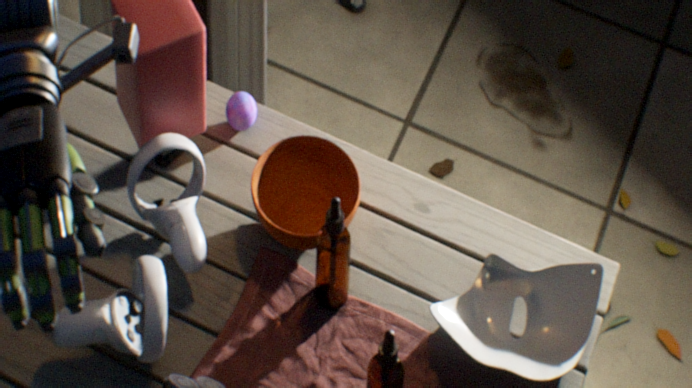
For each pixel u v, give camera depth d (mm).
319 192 1524
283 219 1505
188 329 1428
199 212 1517
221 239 1498
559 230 2497
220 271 1473
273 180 1513
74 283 1028
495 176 2562
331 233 1390
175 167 1552
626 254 2476
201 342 1420
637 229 2511
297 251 1494
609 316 2396
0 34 1127
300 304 1453
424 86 2685
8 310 1031
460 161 2579
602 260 1513
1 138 1076
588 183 2567
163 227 1449
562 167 2585
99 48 1650
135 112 1454
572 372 1427
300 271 1477
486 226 1530
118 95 1504
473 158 2585
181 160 1558
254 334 1426
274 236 1455
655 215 2532
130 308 1391
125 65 1441
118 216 1510
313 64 2700
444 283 1482
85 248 1035
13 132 1077
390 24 2776
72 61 1635
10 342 1406
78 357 1401
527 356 1421
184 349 1414
